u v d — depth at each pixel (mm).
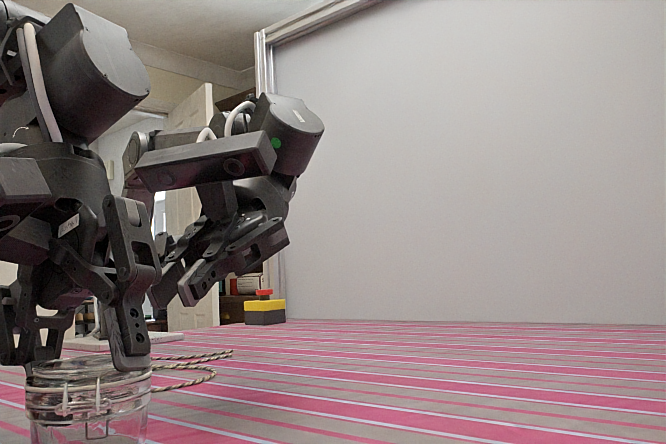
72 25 380
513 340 798
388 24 1252
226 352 812
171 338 1014
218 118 626
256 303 1274
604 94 954
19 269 386
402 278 1204
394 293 1216
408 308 1192
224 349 864
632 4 931
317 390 523
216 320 2787
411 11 1214
